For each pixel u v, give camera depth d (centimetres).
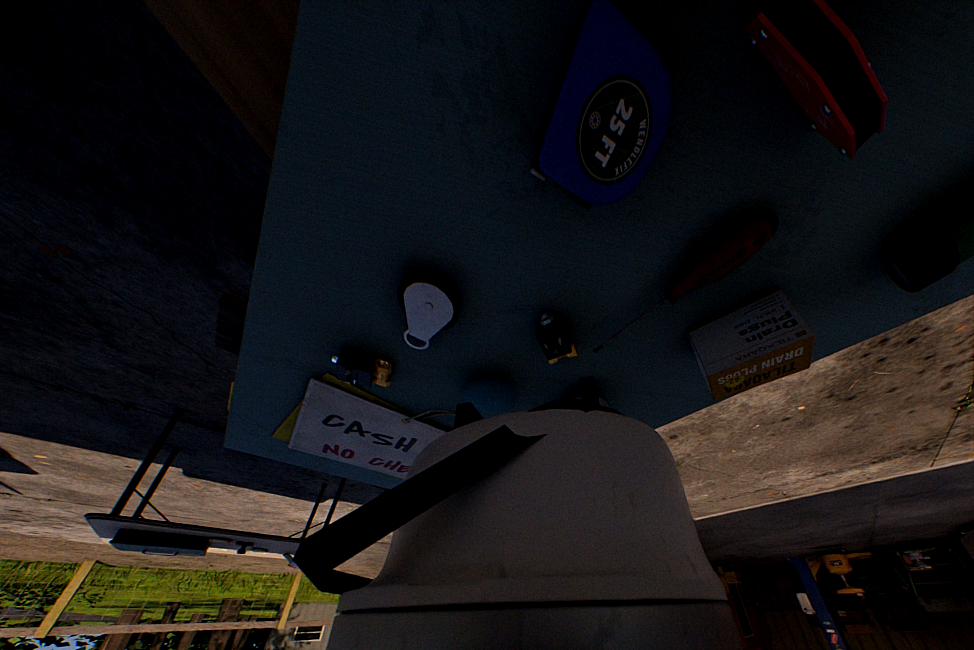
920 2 17.1
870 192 24.9
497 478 5.8
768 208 25.7
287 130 20.9
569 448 5.9
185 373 119.3
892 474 230.4
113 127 60.1
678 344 38.6
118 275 85.4
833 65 15.3
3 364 112.9
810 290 32.5
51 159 64.0
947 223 24.9
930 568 461.7
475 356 39.5
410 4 16.8
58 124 59.6
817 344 39.2
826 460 205.4
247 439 55.9
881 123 18.2
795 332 28.8
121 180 67.3
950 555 522.1
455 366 41.0
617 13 15.6
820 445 186.1
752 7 17.1
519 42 18.0
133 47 51.9
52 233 75.9
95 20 49.5
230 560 471.8
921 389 140.1
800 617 957.7
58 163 64.6
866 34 18.0
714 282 31.4
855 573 904.4
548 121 19.3
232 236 77.6
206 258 82.1
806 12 14.7
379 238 27.0
